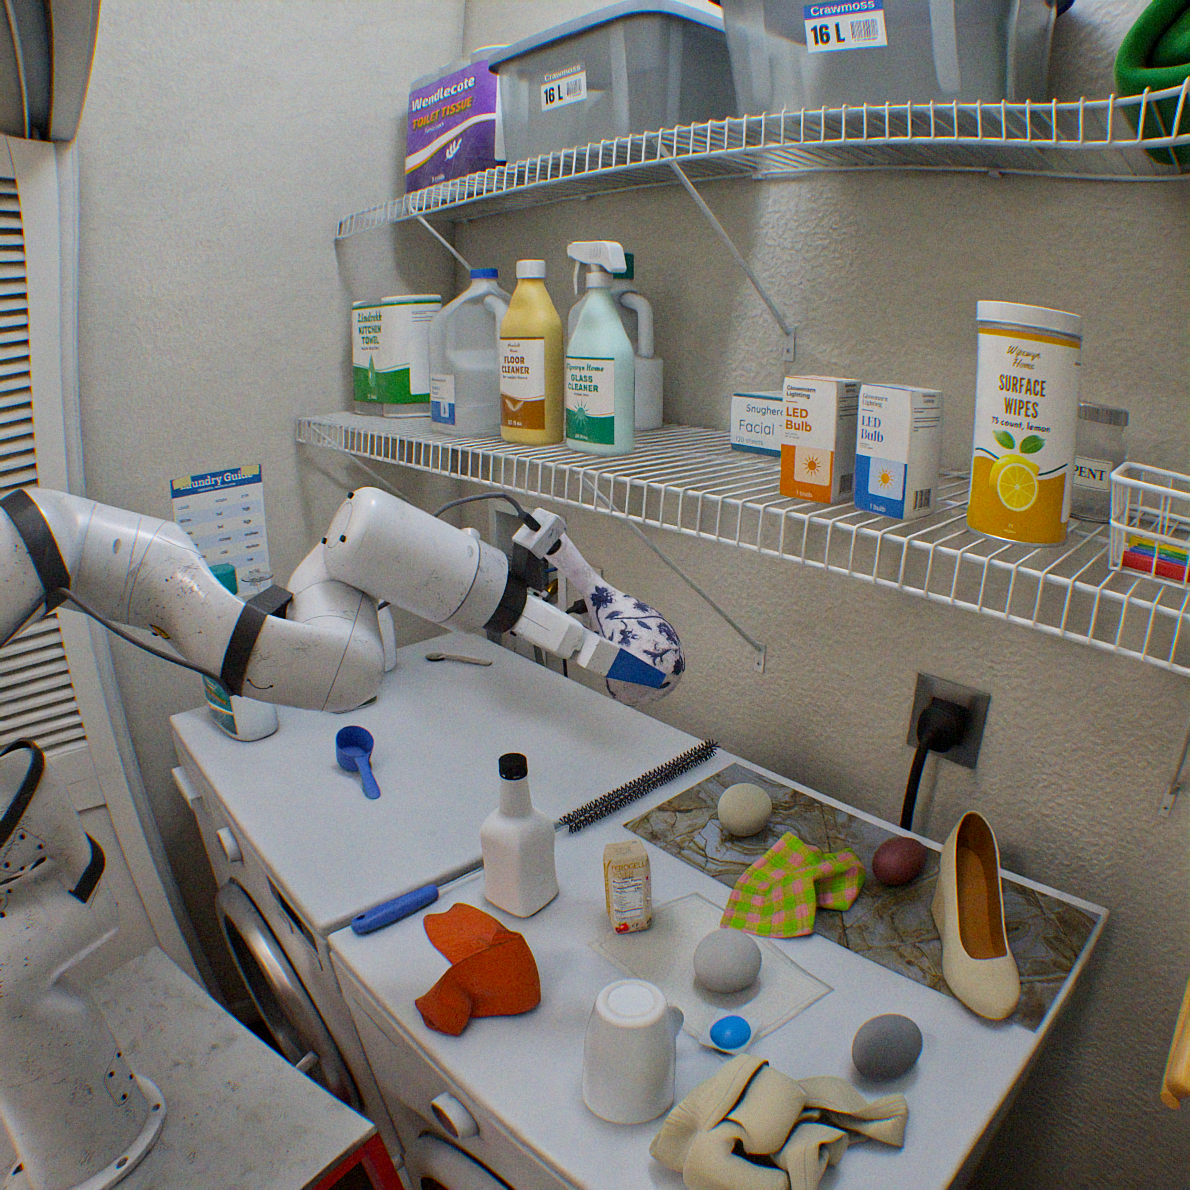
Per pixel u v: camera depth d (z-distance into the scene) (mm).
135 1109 582
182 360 1335
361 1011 818
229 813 1067
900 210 954
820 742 1261
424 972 787
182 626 522
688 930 865
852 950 812
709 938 766
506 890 876
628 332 1243
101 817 1247
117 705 1323
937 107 610
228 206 1301
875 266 1008
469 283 1675
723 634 1367
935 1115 567
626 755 1247
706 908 901
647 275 1310
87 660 1183
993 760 1035
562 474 1583
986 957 758
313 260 1469
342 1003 896
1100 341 800
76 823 553
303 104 1328
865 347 1054
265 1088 676
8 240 913
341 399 1602
